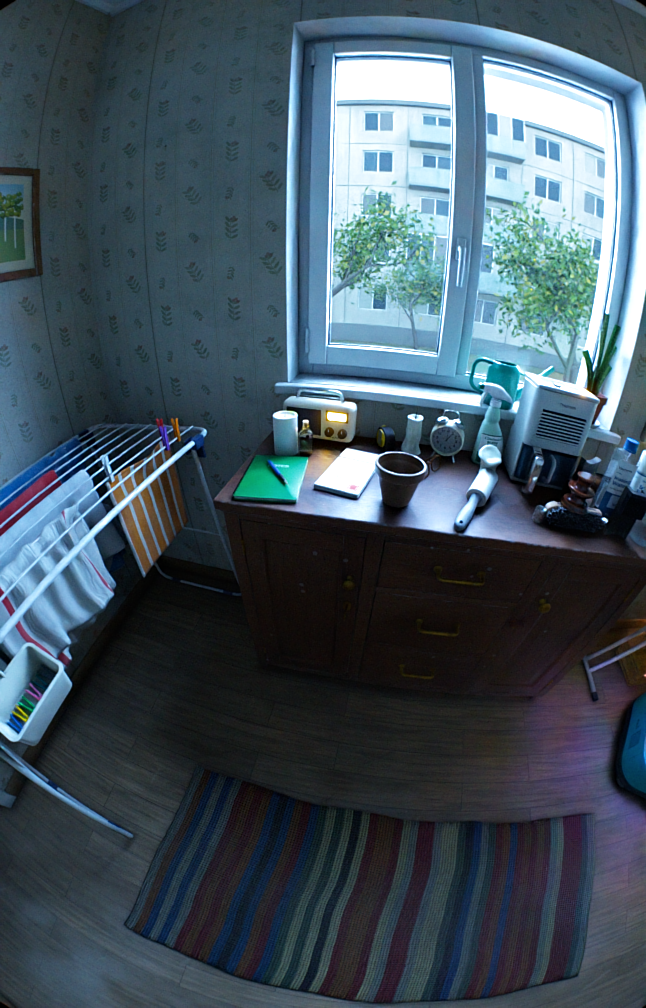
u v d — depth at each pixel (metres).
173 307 0.935
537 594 0.747
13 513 0.631
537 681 0.987
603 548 0.626
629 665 1.134
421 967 0.314
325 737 1.042
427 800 0.831
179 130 0.556
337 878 0.616
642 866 0.363
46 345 0.808
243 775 0.906
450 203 0.703
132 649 1.281
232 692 1.173
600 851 0.504
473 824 0.729
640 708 0.827
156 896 0.483
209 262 0.834
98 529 0.590
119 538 0.887
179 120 0.531
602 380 0.778
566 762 0.849
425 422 1.012
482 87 0.407
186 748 0.962
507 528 0.689
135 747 0.927
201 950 0.349
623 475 0.614
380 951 0.386
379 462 0.740
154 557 0.978
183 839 0.677
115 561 1.182
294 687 1.209
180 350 1.024
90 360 1.025
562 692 1.106
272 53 0.369
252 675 1.243
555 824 0.655
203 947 0.360
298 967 0.337
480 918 0.435
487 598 0.784
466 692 1.089
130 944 0.298
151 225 0.768
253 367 1.019
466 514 0.690
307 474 0.860
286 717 1.103
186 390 1.110
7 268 0.545
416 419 0.924
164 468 0.797
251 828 0.747
